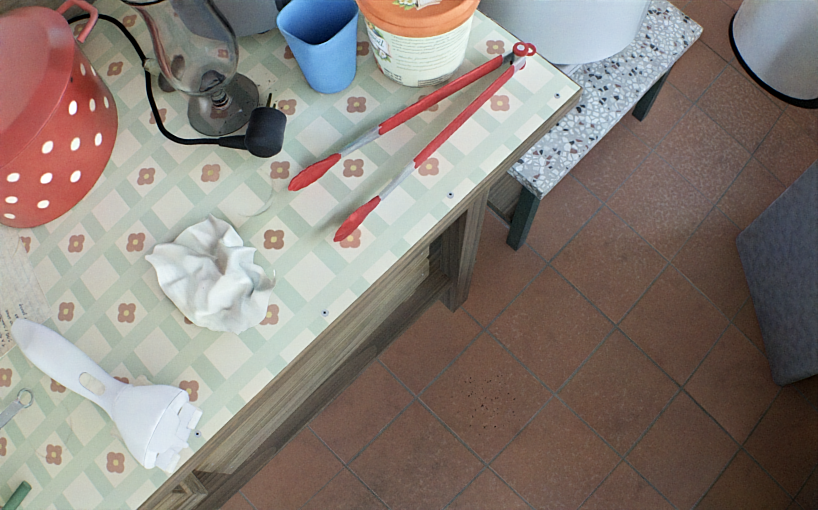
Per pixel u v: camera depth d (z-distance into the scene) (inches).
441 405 52.66
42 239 23.97
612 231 57.18
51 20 21.22
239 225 23.92
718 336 53.81
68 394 21.91
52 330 21.90
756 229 51.68
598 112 44.97
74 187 23.42
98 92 23.39
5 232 24.09
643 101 58.09
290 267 23.36
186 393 21.18
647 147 59.88
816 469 49.34
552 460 50.95
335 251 23.51
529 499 49.97
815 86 58.38
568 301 55.22
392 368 53.73
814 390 51.76
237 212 24.09
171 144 25.15
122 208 24.29
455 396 52.88
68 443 21.31
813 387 51.86
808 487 48.86
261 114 23.82
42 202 22.64
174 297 22.38
